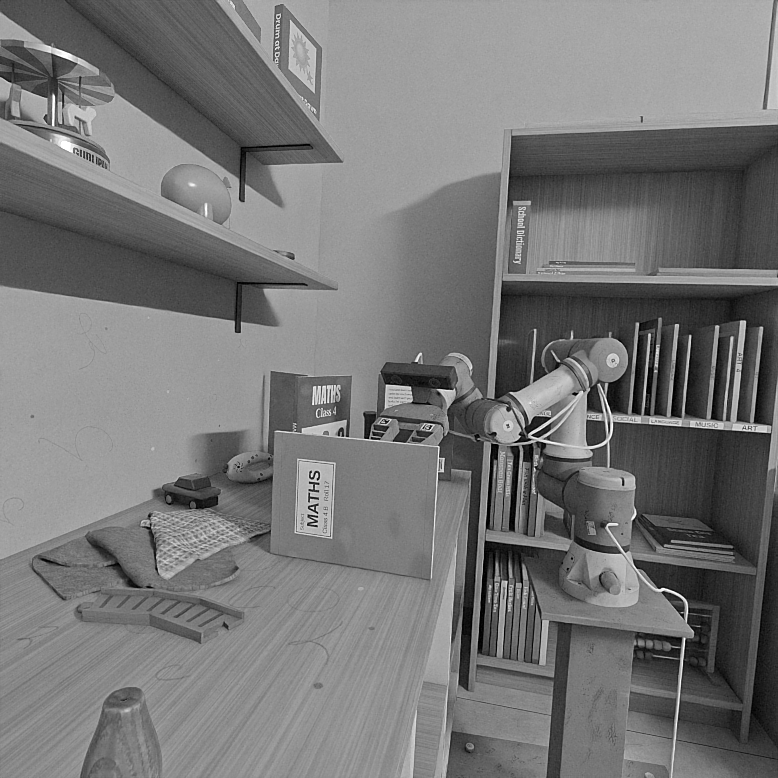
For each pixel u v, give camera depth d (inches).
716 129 44.70
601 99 56.18
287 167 53.68
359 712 15.39
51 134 20.15
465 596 62.74
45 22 25.29
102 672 16.64
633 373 47.84
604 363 32.35
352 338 64.01
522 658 51.25
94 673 16.57
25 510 25.95
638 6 54.86
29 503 26.15
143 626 19.45
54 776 12.60
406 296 62.20
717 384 47.81
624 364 32.80
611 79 55.85
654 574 57.51
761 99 52.87
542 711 49.68
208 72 32.28
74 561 23.97
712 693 47.81
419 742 28.07
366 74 61.71
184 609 20.46
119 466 32.30
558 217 57.57
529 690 52.44
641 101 55.33
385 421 31.19
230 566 24.66
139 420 33.84
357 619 20.77
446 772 41.19
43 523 27.05
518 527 51.84
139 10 26.59
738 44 53.03
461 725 47.23
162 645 18.29
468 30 58.83
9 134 15.49
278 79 32.77
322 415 34.45
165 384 36.25
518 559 57.31
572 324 57.90
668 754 44.96
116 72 29.97
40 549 26.03
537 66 57.43
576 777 32.99
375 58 61.36
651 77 54.98
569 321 57.95
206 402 41.53
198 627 18.74
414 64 60.39
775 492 49.32
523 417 31.83
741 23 52.87
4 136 15.34
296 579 24.11
